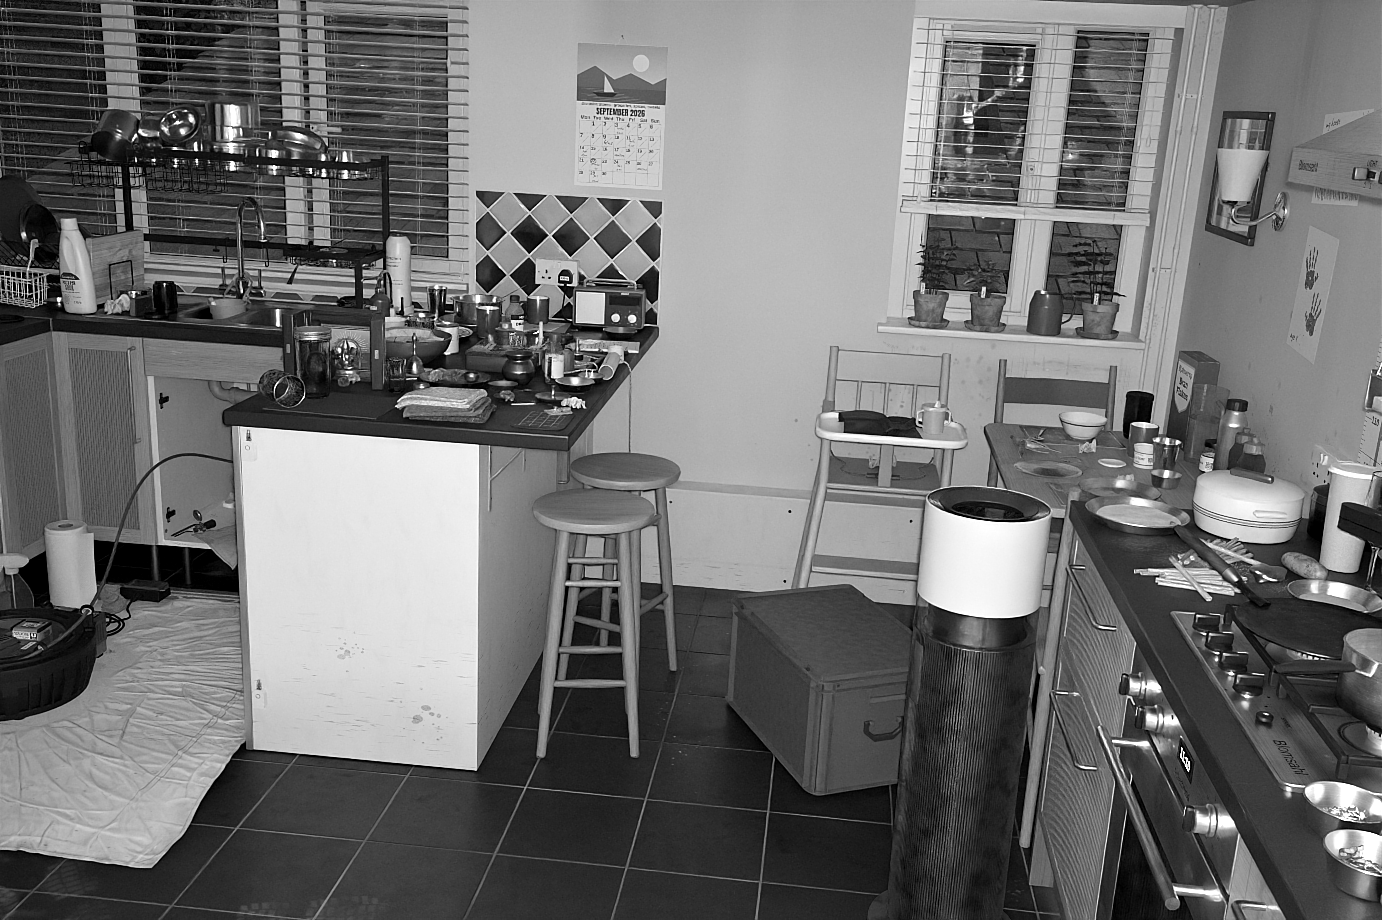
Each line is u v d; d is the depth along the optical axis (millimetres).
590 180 4481
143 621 4176
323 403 3271
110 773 3275
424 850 3028
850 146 4370
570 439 3115
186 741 3440
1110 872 2264
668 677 3980
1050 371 4494
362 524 3235
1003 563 2471
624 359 4005
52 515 4286
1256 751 1719
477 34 4405
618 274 4557
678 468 3807
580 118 4434
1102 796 2372
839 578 4654
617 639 4236
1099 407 4381
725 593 4673
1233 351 3797
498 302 4372
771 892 2935
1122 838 2203
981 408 4552
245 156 4357
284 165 4286
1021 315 4584
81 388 4240
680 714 3748
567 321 4602
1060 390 4389
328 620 3313
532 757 3467
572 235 4539
